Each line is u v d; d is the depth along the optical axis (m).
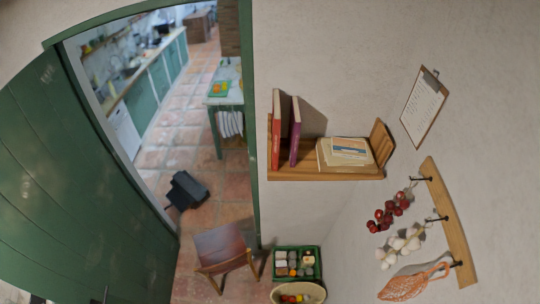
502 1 0.195
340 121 0.867
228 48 3.521
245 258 1.420
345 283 1.239
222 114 2.138
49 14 0.417
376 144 0.847
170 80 3.749
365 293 0.938
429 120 0.561
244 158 2.796
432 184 0.540
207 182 2.551
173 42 3.655
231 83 2.303
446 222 0.461
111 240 1.001
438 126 0.530
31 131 0.493
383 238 0.850
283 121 0.873
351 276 1.159
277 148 0.732
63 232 0.650
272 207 1.392
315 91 0.765
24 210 0.450
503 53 0.248
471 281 0.321
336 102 0.798
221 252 1.585
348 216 1.312
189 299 1.690
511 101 0.256
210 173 2.638
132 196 1.260
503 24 0.220
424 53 0.549
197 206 2.246
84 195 0.817
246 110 0.837
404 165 0.728
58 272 0.568
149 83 2.987
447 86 0.470
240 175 2.625
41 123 0.542
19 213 0.423
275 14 0.559
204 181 2.560
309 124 0.883
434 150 0.554
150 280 1.376
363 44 0.615
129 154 2.534
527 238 0.200
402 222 0.717
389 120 0.835
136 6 0.501
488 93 0.322
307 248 2.030
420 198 0.619
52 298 0.486
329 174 0.812
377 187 0.947
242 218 2.264
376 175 0.809
